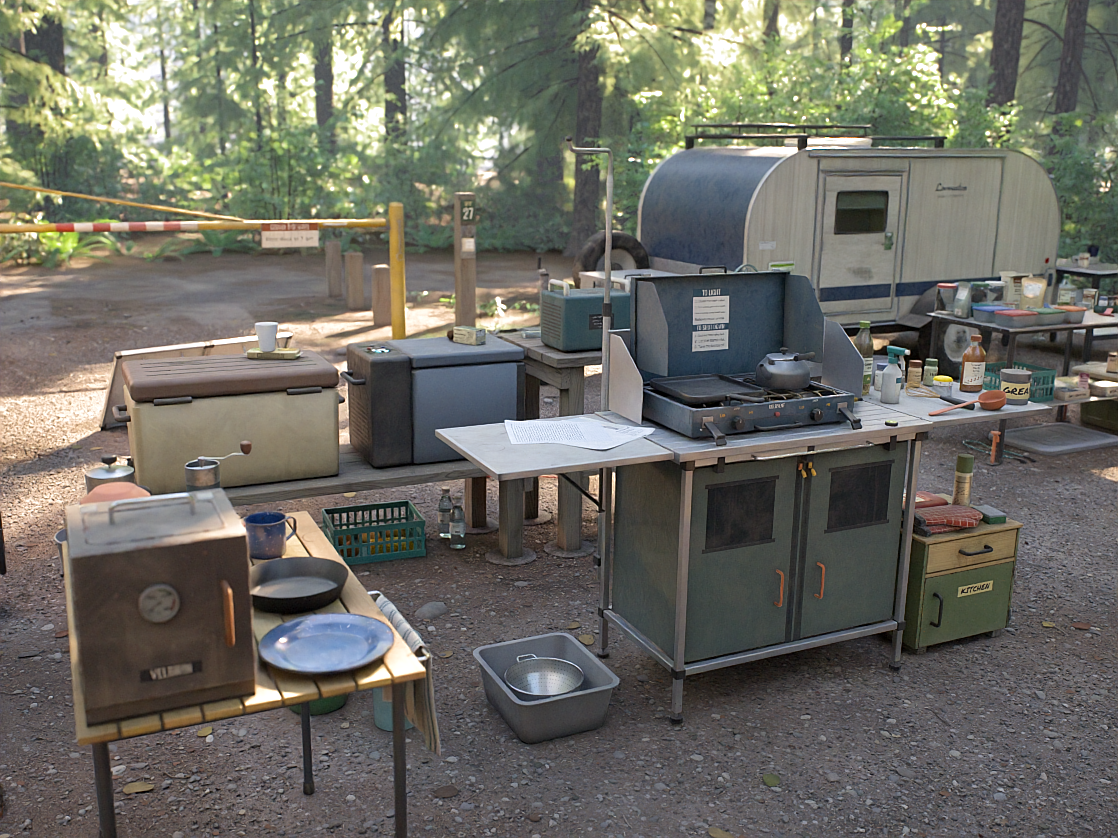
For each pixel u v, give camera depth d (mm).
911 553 3463
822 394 3305
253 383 3749
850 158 7268
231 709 1687
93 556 1566
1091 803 2729
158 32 36795
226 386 3712
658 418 3123
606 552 3384
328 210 16630
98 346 8671
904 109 12363
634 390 3130
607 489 3334
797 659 3479
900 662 3467
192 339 9042
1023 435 6214
